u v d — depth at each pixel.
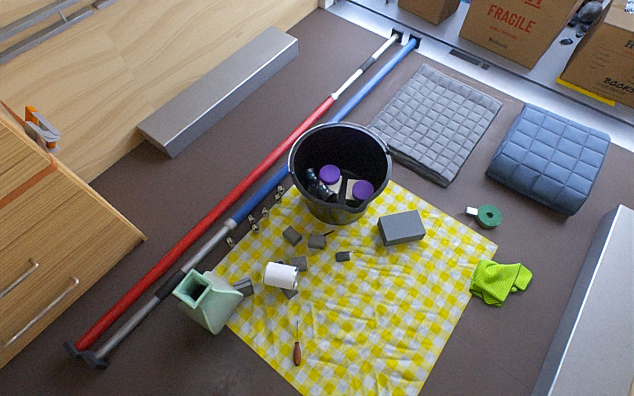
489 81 1.799
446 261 1.310
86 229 1.058
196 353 1.151
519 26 1.733
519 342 1.169
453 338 1.175
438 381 1.111
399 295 1.246
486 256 1.320
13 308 1.000
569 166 1.391
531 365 1.134
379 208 1.423
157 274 1.238
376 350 1.155
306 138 1.288
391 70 1.839
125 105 1.424
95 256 1.151
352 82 1.740
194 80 1.649
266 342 1.167
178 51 1.489
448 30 2.010
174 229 1.376
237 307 1.224
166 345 1.163
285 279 1.152
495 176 1.458
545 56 1.900
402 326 1.193
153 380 1.111
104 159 1.484
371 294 1.247
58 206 0.942
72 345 1.105
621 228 1.273
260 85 1.772
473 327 1.193
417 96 1.708
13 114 0.920
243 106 1.708
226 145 1.586
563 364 1.047
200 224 1.326
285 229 1.323
